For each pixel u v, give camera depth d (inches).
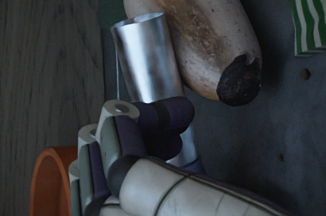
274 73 17.06
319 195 15.44
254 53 16.28
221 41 16.04
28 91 27.66
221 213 7.69
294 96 16.28
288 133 16.53
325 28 13.07
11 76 27.42
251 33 16.62
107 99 28.77
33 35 27.94
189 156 16.62
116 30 15.90
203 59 16.10
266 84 17.40
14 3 27.72
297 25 14.17
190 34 16.38
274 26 17.02
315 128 15.54
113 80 28.05
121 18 23.53
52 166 21.20
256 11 17.79
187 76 16.63
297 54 14.12
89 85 28.78
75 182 10.47
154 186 7.99
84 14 28.95
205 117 20.54
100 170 9.36
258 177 17.83
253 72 15.99
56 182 21.79
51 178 21.61
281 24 16.74
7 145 27.13
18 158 27.27
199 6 16.64
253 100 18.00
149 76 15.95
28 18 27.91
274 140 17.10
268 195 17.40
